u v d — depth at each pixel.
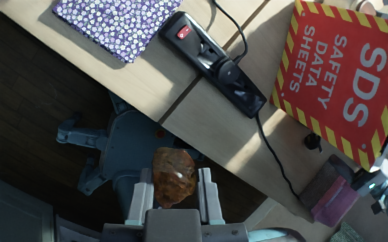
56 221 1.343
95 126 1.270
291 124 0.693
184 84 0.515
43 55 1.019
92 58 0.425
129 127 1.045
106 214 1.544
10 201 1.107
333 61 0.443
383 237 1.274
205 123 0.576
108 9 0.383
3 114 1.042
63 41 0.391
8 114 1.054
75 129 1.004
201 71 0.483
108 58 0.436
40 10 0.351
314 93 0.491
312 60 0.493
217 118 0.583
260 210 2.109
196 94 0.536
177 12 0.437
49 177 1.283
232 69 0.476
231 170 0.676
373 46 0.356
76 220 1.477
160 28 0.438
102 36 0.400
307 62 0.506
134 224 0.174
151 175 0.230
